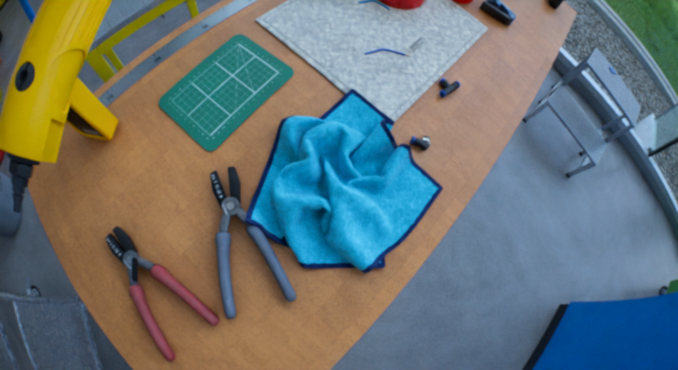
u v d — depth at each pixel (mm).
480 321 1176
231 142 397
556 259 1333
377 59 479
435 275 1223
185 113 398
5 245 861
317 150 394
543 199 1441
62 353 634
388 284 365
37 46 77
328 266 360
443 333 1139
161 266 315
